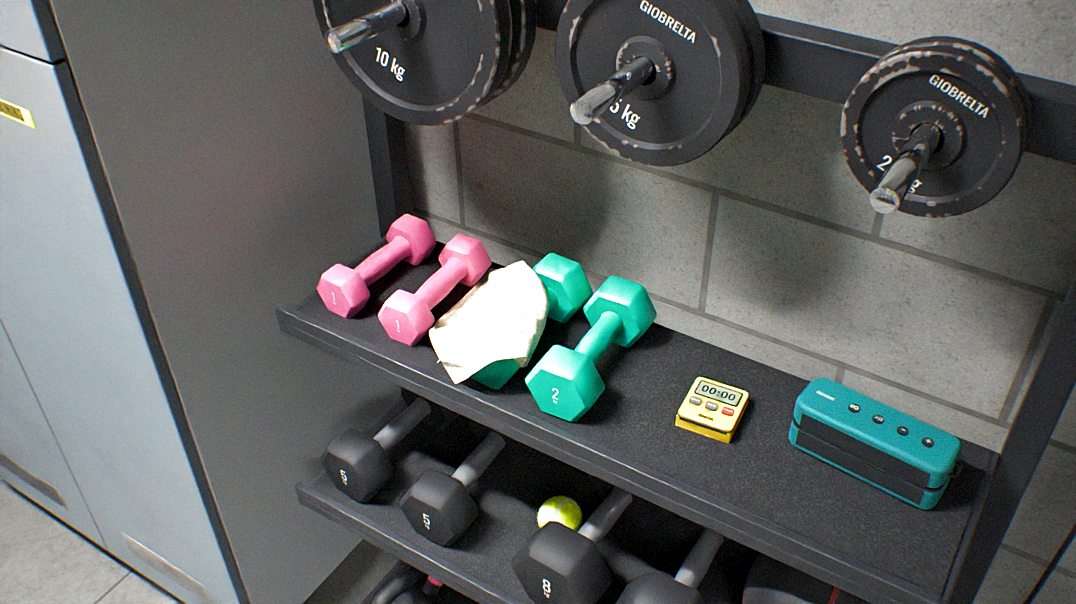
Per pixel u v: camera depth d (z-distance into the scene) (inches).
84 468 66.40
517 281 49.74
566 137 51.25
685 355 49.01
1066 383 40.23
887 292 45.82
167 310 50.07
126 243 46.68
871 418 41.72
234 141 50.17
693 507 41.49
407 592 65.95
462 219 59.15
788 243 47.35
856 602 42.96
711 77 37.44
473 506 54.65
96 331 52.42
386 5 42.41
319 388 63.84
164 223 47.98
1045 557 49.22
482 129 54.18
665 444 44.39
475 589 52.82
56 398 61.77
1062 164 38.19
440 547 55.39
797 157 44.51
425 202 60.13
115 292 48.46
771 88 43.31
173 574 68.18
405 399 62.43
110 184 44.45
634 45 38.29
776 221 47.03
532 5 42.49
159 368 51.04
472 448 61.22
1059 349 39.57
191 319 51.77
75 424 62.48
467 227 59.30
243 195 52.04
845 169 43.52
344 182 59.00
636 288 48.31
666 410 46.05
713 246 49.94
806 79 39.19
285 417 61.72
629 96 39.88
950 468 39.82
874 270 45.55
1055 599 50.35
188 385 53.22
